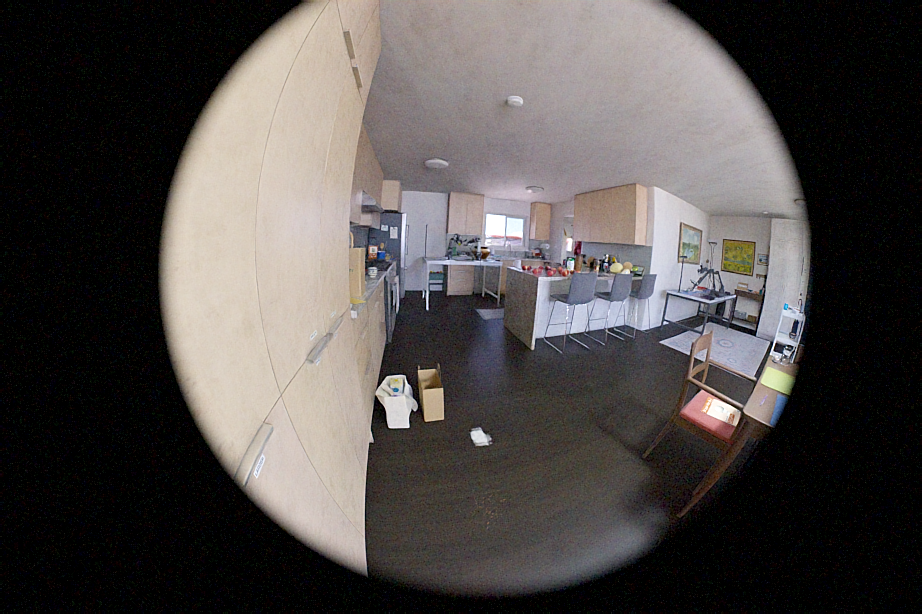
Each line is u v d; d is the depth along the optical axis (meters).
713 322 3.570
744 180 1.681
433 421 1.478
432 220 5.638
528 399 1.811
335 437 0.605
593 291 2.706
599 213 4.049
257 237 0.313
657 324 3.576
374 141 2.333
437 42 0.908
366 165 2.309
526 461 1.143
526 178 3.903
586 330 3.453
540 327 3.168
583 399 1.773
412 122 1.951
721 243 3.754
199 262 0.159
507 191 5.098
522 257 6.349
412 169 3.577
